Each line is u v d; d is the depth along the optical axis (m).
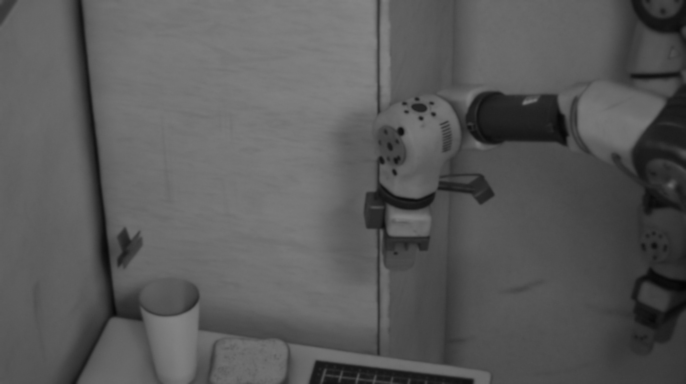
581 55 2.895
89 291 2.626
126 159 2.537
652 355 3.227
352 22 2.314
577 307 3.203
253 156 2.480
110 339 2.630
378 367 2.567
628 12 2.827
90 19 2.408
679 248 2.540
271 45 2.364
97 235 2.633
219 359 2.551
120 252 2.644
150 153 2.520
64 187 2.463
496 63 2.943
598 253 3.121
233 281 2.624
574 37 2.878
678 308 2.670
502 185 3.085
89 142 2.546
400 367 2.571
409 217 2.069
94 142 2.568
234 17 2.352
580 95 1.869
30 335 2.395
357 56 2.343
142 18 2.388
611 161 1.851
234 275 2.617
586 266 3.144
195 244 2.600
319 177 2.474
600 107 1.836
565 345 3.262
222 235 2.577
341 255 2.547
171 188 2.549
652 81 2.499
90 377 2.559
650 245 2.546
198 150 2.497
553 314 3.226
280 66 2.381
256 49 2.374
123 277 2.673
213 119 2.459
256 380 2.512
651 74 2.500
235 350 2.567
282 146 2.458
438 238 3.026
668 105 1.798
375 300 2.581
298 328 2.648
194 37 2.386
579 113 1.852
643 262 3.109
